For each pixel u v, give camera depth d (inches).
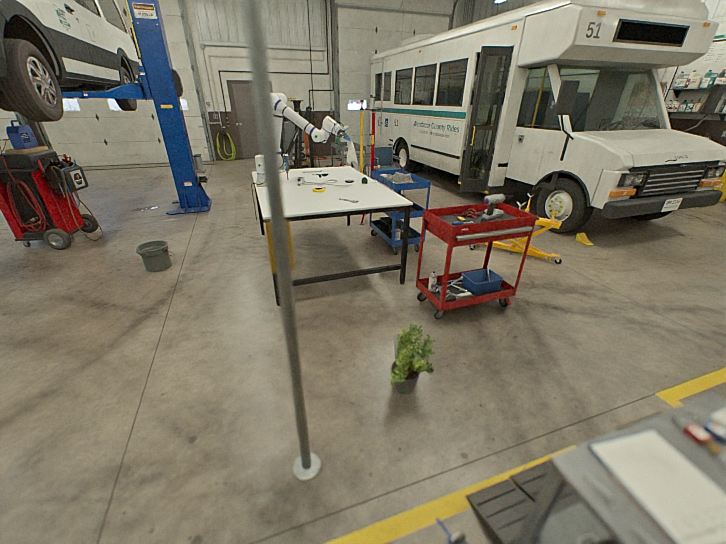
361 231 181.88
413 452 68.00
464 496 60.47
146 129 351.75
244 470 64.57
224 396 80.61
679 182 158.46
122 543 53.89
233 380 85.21
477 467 65.28
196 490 61.23
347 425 73.58
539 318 109.97
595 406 78.42
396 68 300.66
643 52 161.44
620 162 143.13
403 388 80.08
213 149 382.19
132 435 71.18
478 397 80.65
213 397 80.33
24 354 93.53
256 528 55.85
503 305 115.08
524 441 70.30
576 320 109.06
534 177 186.13
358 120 418.41
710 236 177.27
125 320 108.06
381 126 350.77
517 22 170.76
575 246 164.38
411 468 65.05
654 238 174.37
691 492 31.36
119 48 221.46
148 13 169.38
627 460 34.13
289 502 59.48
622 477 32.59
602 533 40.83
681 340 100.16
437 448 68.80
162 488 61.52
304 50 366.62
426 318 109.72
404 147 312.01
